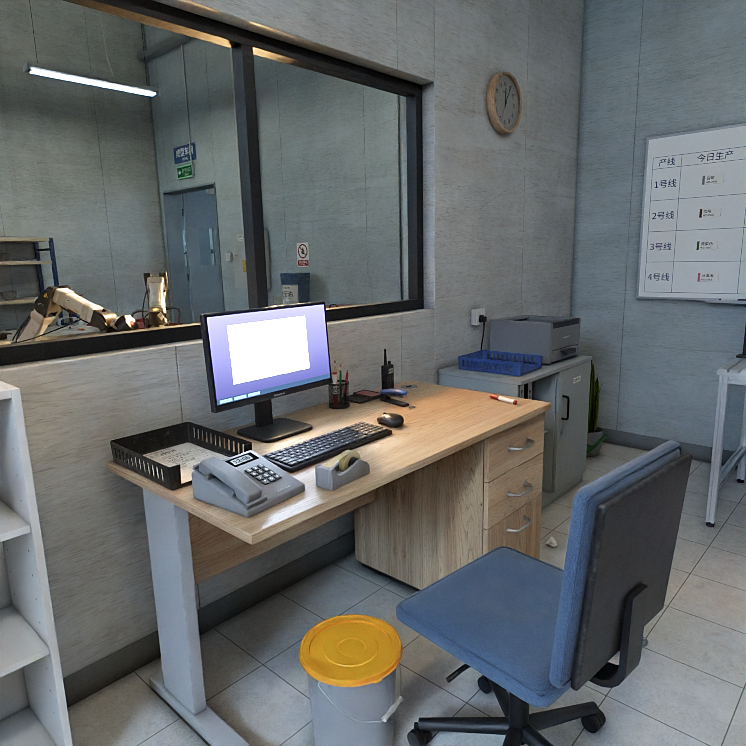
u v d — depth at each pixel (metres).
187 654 1.624
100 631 1.809
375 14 2.363
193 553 1.756
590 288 3.950
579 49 3.703
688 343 3.593
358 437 1.791
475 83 2.923
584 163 3.842
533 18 3.255
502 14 3.027
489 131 3.064
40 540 1.357
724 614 2.122
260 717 1.702
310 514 1.344
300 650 1.539
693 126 3.388
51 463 1.644
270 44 2.095
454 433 1.872
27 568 1.423
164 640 1.717
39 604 1.402
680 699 1.728
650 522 1.185
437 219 2.824
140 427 1.827
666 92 3.453
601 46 3.655
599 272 3.892
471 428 1.921
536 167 3.475
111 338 1.798
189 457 1.691
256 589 2.250
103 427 1.741
